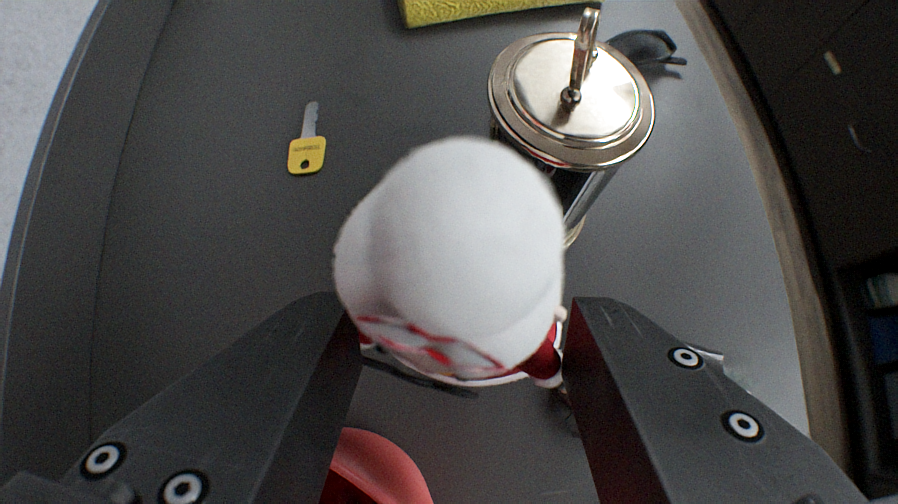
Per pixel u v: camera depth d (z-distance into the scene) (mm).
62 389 163
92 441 176
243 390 65
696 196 200
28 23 153
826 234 964
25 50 154
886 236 745
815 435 909
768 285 184
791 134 1061
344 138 219
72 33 186
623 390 66
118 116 224
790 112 1045
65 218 179
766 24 1053
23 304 147
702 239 193
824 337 992
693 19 1369
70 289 180
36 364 150
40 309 157
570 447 169
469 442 173
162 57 254
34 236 157
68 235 181
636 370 71
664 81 223
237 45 249
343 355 92
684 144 210
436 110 221
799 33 923
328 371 80
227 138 225
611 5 243
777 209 1121
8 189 150
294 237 204
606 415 71
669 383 67
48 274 165
